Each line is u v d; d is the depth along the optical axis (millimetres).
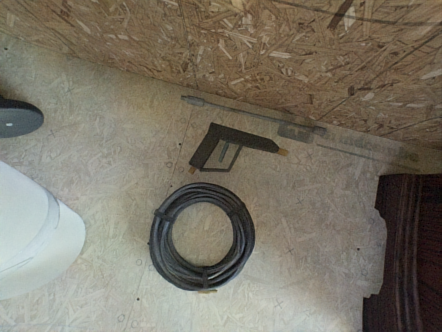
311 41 426
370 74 472
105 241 693
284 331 661
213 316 665
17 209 421
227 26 445
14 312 667
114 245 692
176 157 736
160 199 714
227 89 705
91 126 748
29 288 579
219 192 683
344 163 740
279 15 388
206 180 725
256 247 696
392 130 686
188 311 666
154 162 732
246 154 740
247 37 460
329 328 665
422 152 748
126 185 720
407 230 595
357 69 467
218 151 741
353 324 668
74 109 757
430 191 581
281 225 707
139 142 742
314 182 729
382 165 740
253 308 669
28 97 760
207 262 687
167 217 667
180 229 701
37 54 784
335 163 739
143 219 704
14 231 427
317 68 496
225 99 769
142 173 726
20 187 432
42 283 593
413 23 356
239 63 554
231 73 608
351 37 394
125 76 777
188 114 759
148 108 760
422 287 558
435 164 743
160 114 758
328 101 618
